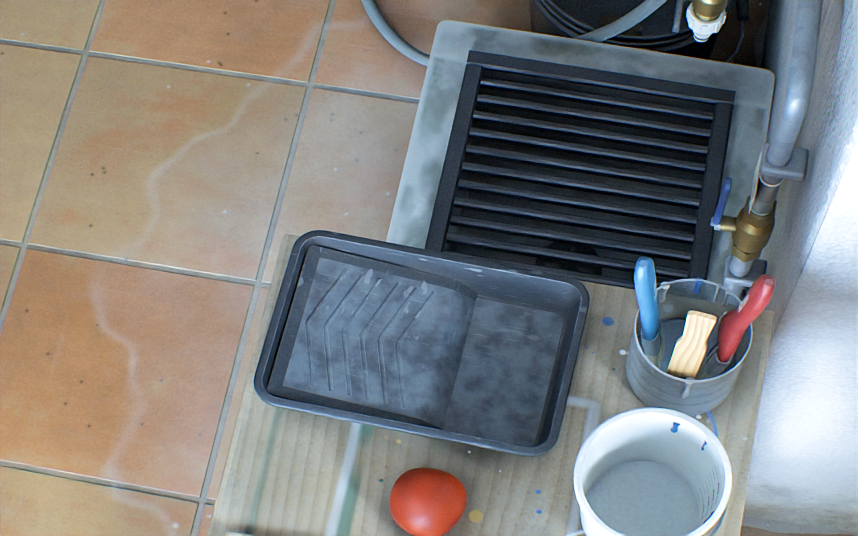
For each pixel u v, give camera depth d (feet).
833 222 5.376
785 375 6.529
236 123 8.928
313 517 5.622
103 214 8.748
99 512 8.177
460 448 5.702
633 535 5.569
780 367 6.468
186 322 8.529
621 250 7.553
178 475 8.243
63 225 8.728
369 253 5.821
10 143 8.904
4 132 8.929
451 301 5.815
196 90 9.002
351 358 5.708
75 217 8.744
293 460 5.694
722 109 7.769
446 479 5.494
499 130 8.448
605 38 7.873
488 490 5.649
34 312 8.556
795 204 6.176
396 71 9.027
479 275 5.794
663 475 5.642
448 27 7.984
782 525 8.104
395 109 8.944
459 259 5.762
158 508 8.183
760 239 6.285
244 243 8.679
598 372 5.793
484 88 8.110
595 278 7.476
